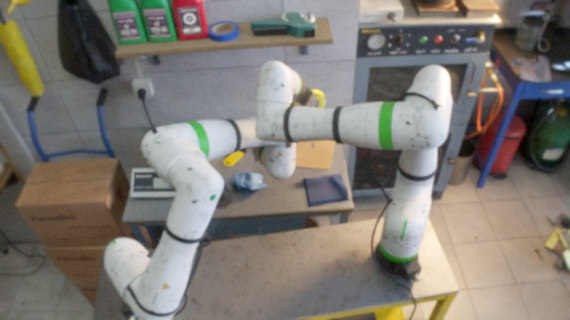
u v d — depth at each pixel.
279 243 1.566
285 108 1.221
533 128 2.705
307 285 1.442
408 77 2.301
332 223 2.560
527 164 2.884
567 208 2.599
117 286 1.227
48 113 1.890
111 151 1.811
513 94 2.227
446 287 1.408
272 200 1.664
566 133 2.546
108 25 1.606
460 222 2.575
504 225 2.540
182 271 1.128
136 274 1.209
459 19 1.826
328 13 1.614
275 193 1.689
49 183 1.719
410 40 1.879
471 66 1.980
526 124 2.995
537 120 2.648
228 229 1.685
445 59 1.949
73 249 1.852
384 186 2.582
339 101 1.916
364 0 1.856
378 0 1.852
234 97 1.878
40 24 1.583
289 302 1.401
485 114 2.916
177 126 1.169
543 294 2.206
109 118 1.928
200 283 1.463
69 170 1.767
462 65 2.223
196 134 1.177
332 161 1.797
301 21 1.518
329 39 1.505
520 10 2.359
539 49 2.339
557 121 2.550
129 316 1.331
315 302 1.397
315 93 1.419
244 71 1.785
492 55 2.497
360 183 2.685
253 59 1.746
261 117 1.231
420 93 1.089
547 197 2.670
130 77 1.778
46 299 2.321
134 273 1.212
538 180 2.776
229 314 1.380
